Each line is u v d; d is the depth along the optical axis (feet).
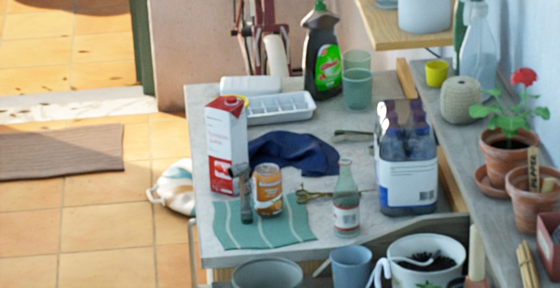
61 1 23.907
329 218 11.419
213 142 11.651
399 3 10.668
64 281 16.435
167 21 19.578
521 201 7.925
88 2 23.820
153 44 19.709
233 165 11.157
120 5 23.647
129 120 19.950
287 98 13.169
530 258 7.705
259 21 17.067
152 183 18.369
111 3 23.739
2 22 23.222
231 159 11.629
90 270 16.616
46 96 20.701
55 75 21.353
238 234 11.251
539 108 8.273
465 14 9.226
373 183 11.881
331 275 10.930
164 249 16.948
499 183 8.418
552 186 7.818
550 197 7.844
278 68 14.600
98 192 18.209
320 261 11.100
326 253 11.067
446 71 9.703
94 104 20.441
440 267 10.624
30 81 21.206
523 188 8.115
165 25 19.599
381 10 11.039
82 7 23.639
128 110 20.227
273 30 15.411
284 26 15.412
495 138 8.515
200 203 11.713
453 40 9.797
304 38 19.851
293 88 13.526
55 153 19.138
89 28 22.857
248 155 12.141
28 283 16.430
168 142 19.324
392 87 13.455
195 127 12.906
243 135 11.690
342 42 19.065
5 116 20.223
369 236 10.872
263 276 10.793
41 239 17.266
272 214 11.401
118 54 21.925
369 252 10.676
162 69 19.867
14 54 22.089
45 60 21.844
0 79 21.310
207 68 19.921
